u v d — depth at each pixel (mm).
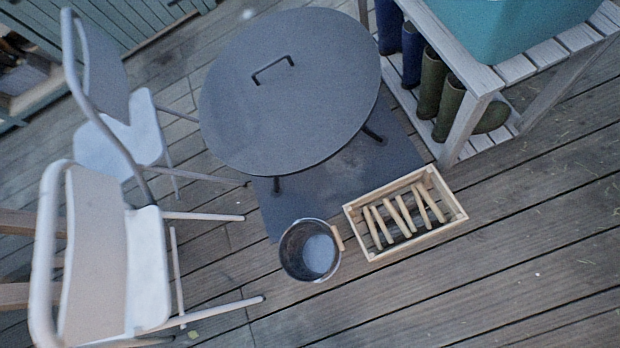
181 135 1537
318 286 1058
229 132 833
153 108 995
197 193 1376
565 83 703
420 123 1076
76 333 472
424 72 837
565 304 836
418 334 913
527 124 902
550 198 944
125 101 765
